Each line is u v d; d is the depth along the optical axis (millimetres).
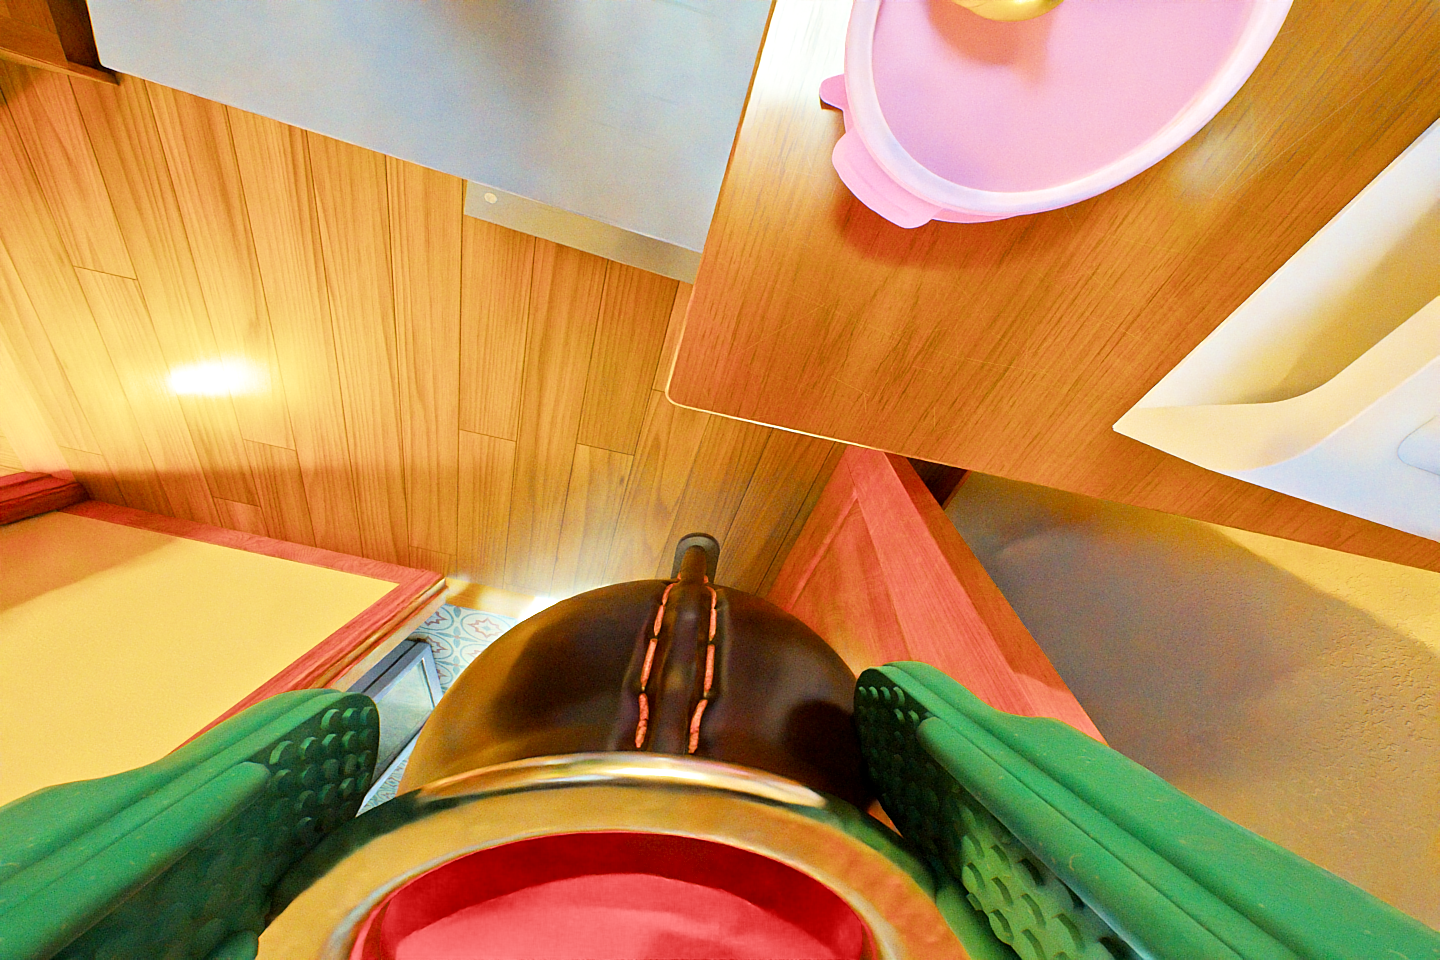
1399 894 306
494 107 373
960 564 481
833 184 223
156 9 362
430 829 52
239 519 1453
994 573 828
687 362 276
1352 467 176
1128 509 612
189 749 52
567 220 907
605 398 1110
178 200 974
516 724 71
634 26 339
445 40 354
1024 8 145
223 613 1206
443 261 984
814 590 921
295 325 1094
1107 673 556
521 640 92
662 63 348
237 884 50
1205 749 435
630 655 80
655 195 393
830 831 54
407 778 78
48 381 1252
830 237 235
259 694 1022
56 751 865
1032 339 250
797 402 282
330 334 1097
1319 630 391
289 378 1170
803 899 91
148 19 366
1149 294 233
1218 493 285
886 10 162
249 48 369
